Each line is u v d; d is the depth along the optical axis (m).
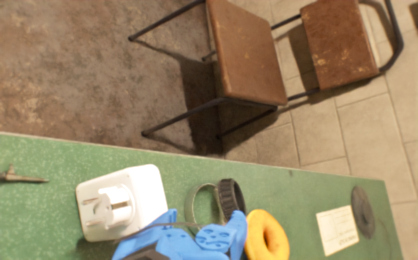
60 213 0.386
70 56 1.327
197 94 1.806
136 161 0.478
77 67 1.336
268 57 1.474
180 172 0.532
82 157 0.423
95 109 1.342
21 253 0.347
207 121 1.805
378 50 1.375
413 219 1.212
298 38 1.625
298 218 0.738
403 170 1.254
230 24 1.326
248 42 1.387
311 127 1.516
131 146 1.417
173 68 1.728
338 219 0.868
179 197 0.517
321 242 0.780
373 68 1.308
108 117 1.375
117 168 0.454
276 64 1.510
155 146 1.508
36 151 0.385
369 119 1.359
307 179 0.813
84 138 1.276
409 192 1.232
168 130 1.589
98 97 1.367
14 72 1.157
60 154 0.404
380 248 1.016
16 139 0.373
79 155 0.421
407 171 1.245
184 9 1.375
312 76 1.549
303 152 1.524
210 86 1.904
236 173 0.629
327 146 1.456
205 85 1.874
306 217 0.763
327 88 1.400
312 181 0.828
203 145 1.732
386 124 1.315
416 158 1.233
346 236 0.875
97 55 1.418
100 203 0.333
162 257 0.157
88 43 1.402
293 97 1.500
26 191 0.367
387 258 1.033
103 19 1.492
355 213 0.949
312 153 1.496
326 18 1.422
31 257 0.353
